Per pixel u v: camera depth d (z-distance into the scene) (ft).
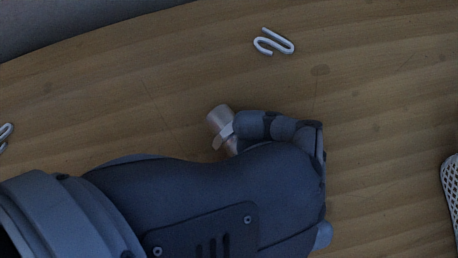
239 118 0.628
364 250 0.736
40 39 1.028
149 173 0.357
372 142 0.785
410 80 0.809
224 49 0.858
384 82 0.813
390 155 0.776
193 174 0.377
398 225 0.741
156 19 0.891
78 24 1.018
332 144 0.791
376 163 0.774
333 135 0.795
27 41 1.014
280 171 0.418
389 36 0.837
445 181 0.752
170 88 0.846
